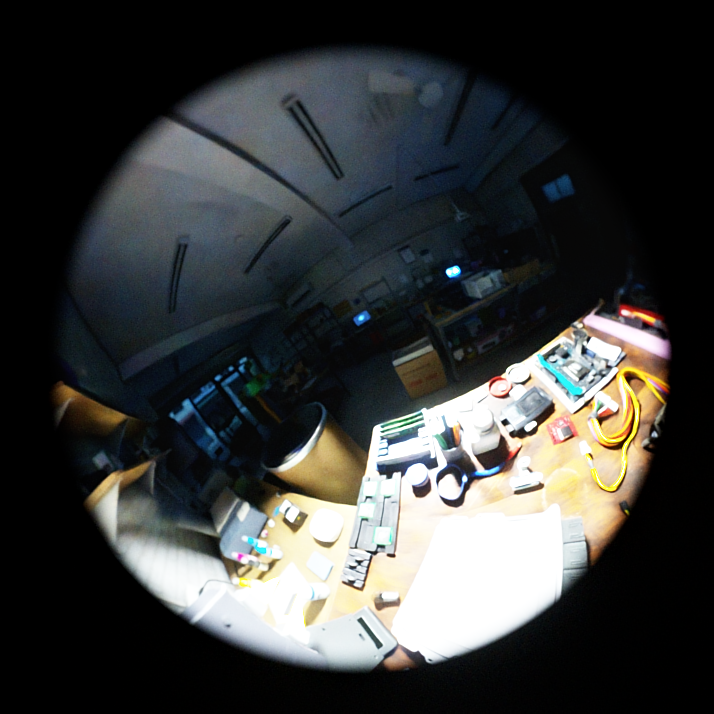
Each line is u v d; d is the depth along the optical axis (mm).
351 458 794
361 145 581
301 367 2773
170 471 441
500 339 1238
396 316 3836
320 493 639
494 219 1741
